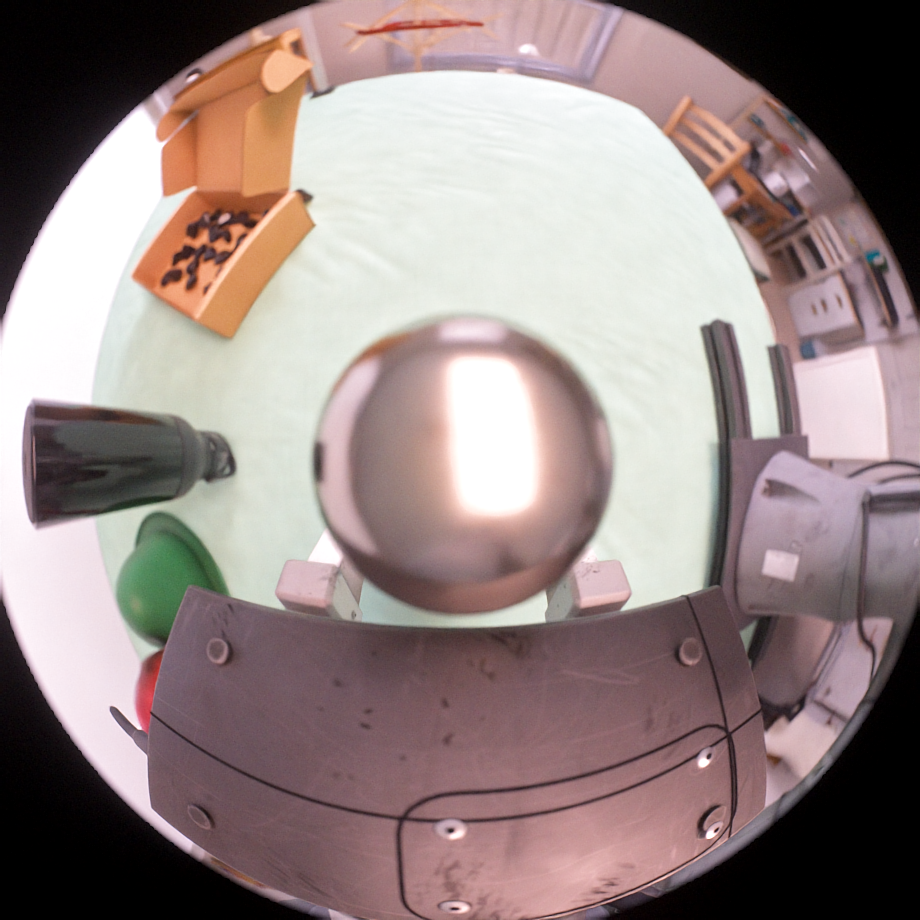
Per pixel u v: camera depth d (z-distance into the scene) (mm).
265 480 282
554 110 292
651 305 300
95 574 225
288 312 281
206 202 239
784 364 277
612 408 298
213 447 229
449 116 283
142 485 125
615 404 299
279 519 284
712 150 589
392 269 286
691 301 304
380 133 279
